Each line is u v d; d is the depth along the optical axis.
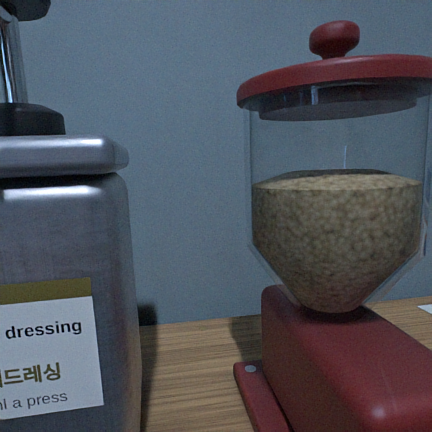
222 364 0.262
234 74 0.333
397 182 0.141
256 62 0.335
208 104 0.335
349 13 0.340
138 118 0.327
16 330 0.142
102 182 0.146
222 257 0.363
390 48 0.352
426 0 0.349
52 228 0.138
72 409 0.152
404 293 0.403
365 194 0.133
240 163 0.349
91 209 0.140
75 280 0.143
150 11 0.313
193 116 0.334
